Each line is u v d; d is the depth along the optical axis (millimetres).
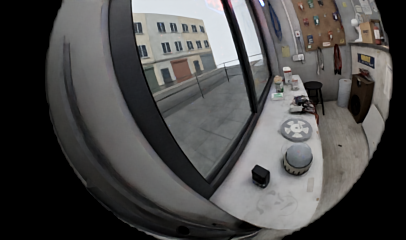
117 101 68
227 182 272
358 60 501
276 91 901
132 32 146
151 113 163
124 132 66
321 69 1039
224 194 221
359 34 410
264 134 479
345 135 426
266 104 778
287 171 227
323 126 735
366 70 337
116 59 122
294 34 1164
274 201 139
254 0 1181
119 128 63
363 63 404
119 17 121
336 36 748
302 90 748
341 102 768
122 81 129
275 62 1318
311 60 1111
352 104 563
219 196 215
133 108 138
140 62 171
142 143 85
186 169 189
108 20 104
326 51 925
